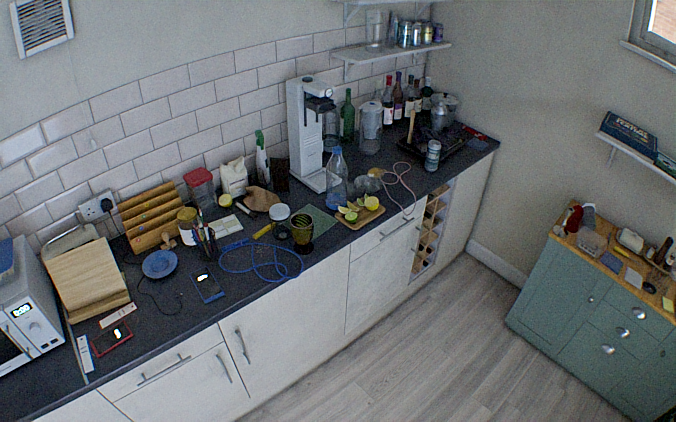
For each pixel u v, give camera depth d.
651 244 1.414
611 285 1.364
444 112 1.943
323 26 1.585
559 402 1.629
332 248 1.384
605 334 1.451
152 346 1.033
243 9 1.296
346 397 1.794
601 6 1.175
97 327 1.065
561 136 1.686
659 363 1.181
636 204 1.437
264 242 1.401
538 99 1.708
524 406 1.653
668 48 1.037
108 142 1.206
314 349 1.782
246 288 1.230
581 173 1.667
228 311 1.171
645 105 1.213
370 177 1.727
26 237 1.111
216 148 1.558
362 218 1.490
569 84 1.521
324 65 1.704
